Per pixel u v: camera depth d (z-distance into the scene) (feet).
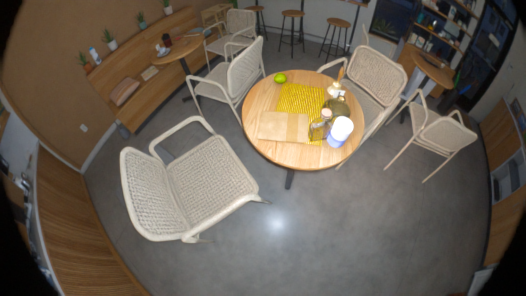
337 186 3.896
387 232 2.883
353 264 2.561
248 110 2.442
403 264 2.143
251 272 2.691
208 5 7.528
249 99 2.583
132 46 4.645
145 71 5.451
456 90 4.148
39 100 1.529
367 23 6.238
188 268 2.642
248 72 3.934
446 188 3.081
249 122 2.304
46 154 1.882
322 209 3.569
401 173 3.828
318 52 7.935
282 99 2.529
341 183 3.933
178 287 2.233
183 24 6.389
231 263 2.828
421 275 1.643
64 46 2.079
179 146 4.873
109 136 5.193
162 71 5.304
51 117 2.213
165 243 2.993
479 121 4.231
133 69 5.117
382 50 6.760
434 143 2.630
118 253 2.430
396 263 2.242
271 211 3.638
